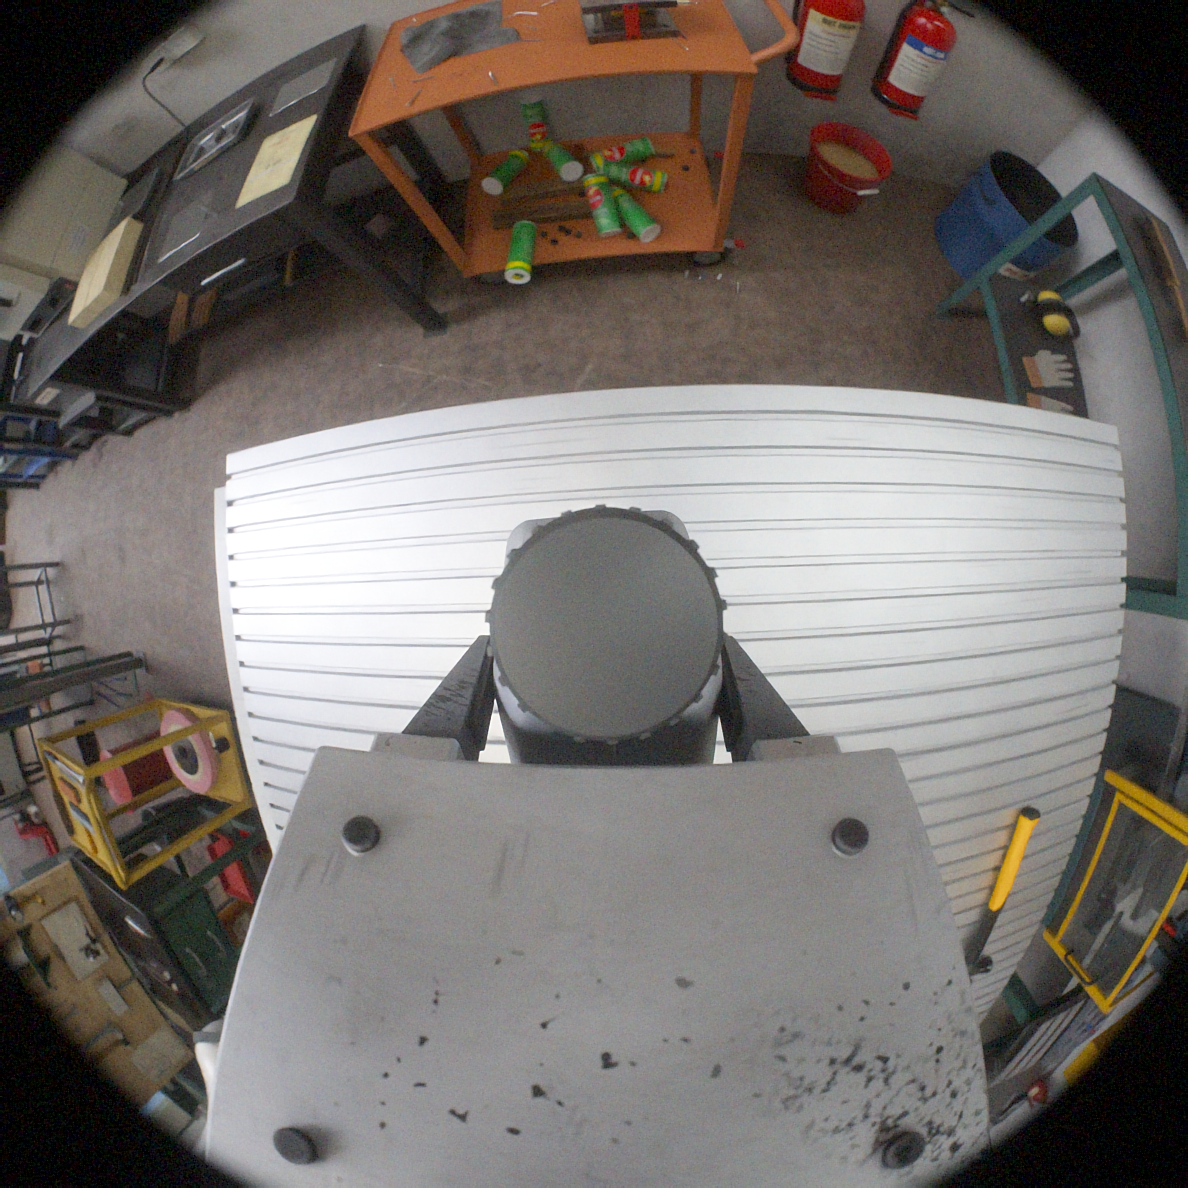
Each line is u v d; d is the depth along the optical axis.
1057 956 0.794
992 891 0.465
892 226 1.141
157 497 1.585
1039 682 0.442
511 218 1.112
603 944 0.052
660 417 0.496
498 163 1.138
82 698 1.832
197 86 0.478
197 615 1.585
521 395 1.350
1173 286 0.292
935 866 0.054
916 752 0.480
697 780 0.073
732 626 0.492
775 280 1.224
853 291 1.192
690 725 0.110
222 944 1.038
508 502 0.524
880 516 0.462
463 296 1.347
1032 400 0.865
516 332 1.336
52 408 1.068
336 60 0.539
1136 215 0.300
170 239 0.618
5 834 1.775
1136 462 0.781
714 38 0.463
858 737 0.482
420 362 1.381
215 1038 0.238
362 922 0.052
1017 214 0.713
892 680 0.472
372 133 0.579
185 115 0.560
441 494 0.520
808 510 0.472
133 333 1.513
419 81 0.535
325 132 0.682
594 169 1.107
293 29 0.450
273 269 1.195
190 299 1.312
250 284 1.226
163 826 1.283
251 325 1.460
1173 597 0.425
